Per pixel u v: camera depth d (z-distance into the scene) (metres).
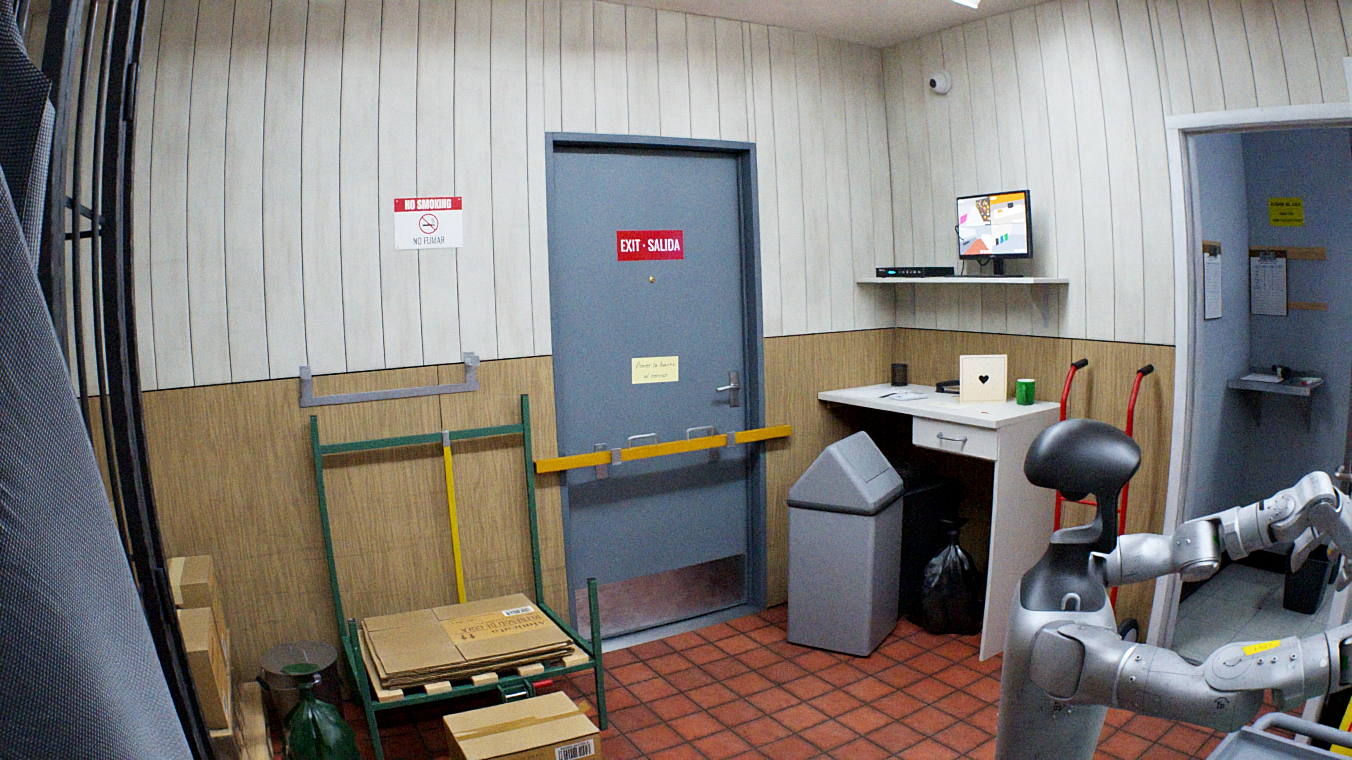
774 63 3.422
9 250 0.232
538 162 2.949
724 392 3.521
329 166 2.579
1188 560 0.839
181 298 2.360
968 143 3.325
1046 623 0.763
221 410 2.456
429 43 2.704
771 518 3.581
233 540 2.493
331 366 2.641
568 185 3.111
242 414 2.494
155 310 2.315
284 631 2.591
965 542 3.535
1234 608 2.858
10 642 0.198
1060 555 0.813
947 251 3.517
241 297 2.466
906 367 3.729
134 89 1.058
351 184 2.623
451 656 2.391
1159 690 0.585
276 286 2.525
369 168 2.649
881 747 2.360
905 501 3.347
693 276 3.406
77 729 0.219
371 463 2.731
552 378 3.042
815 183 3.569
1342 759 0.676
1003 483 2.807
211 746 1.179
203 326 2.406
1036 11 2.869
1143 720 2.199
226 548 2.480
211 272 2.407
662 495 3.411
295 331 2.570
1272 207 3.061
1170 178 2.459
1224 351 3.078
